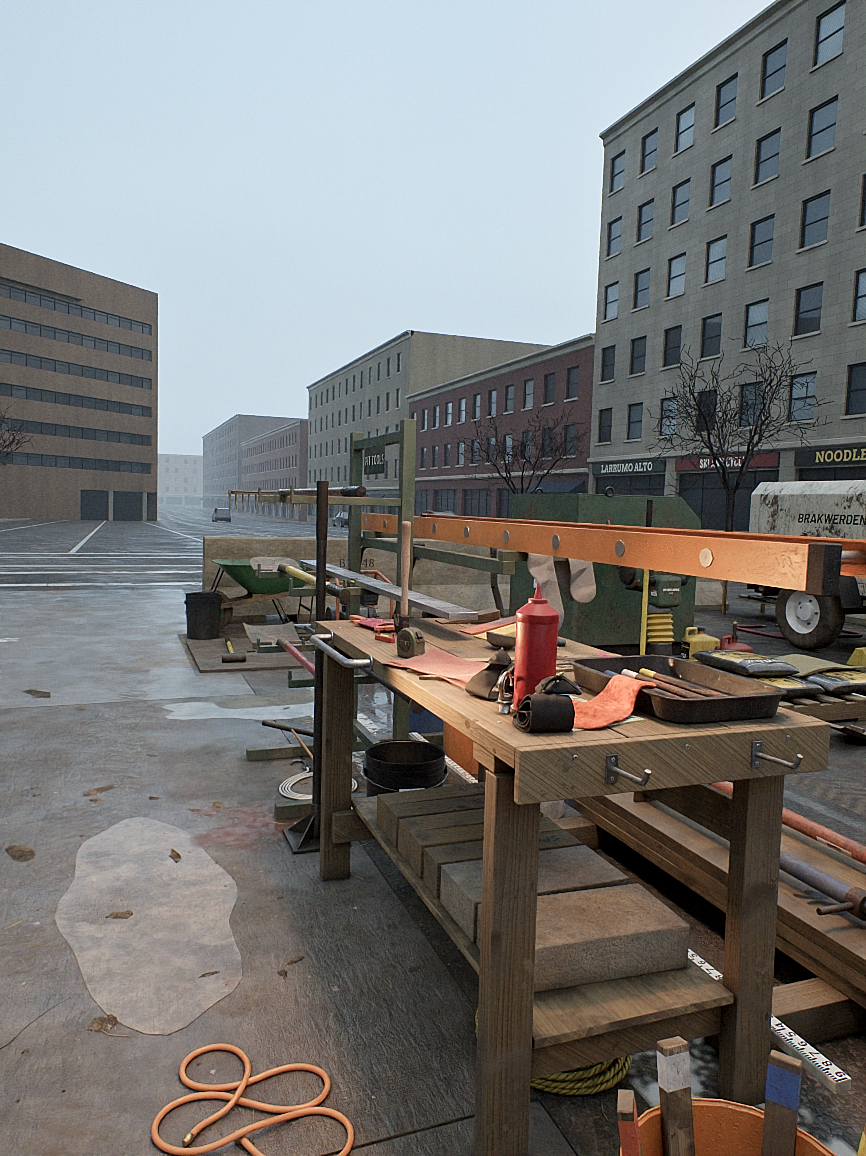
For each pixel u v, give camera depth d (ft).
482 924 4.767
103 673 17.982
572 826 9.327
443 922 6.168
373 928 7.555
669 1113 3.681
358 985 6.671
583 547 6.900
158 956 7.015
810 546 4.634
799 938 6.642
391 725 14.398
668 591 18.983
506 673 4.992
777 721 5.013
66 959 6.954
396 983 6.712
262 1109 5.289
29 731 13.497
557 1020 5.021
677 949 5.598
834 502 23.373
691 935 7.609
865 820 10.611
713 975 6.306
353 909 7.894
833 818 10.640
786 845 8.062
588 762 4.422
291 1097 5.426
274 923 7.600
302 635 23.707
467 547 28.992
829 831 7.829
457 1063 5.789
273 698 16.103
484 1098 4.755
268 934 7.408
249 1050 5.869
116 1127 5.150
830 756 13.353
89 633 23.087
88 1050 5.840
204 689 16.725
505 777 4.605
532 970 4.777
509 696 4.984
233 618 25.593
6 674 17.653
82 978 6.690
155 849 9.111
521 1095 4.823
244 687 16.992
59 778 11.313
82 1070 5.641
